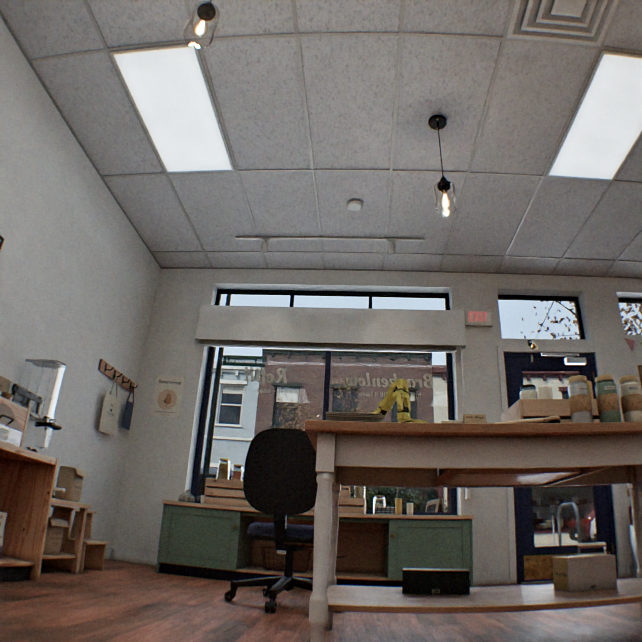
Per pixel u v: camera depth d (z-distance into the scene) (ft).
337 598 5.202
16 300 9.674
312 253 16.380
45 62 9.420
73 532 10.927
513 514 13.491
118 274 14.403
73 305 11.963
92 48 9.169
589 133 10.632
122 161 12.453
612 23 8.014
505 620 7.103
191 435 15.047
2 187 9.020
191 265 17.455
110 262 13.875
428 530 11.896
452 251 15.818
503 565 12.948
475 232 14.767
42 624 4.725
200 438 15.535
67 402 11.677
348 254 16.336
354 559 13.226
